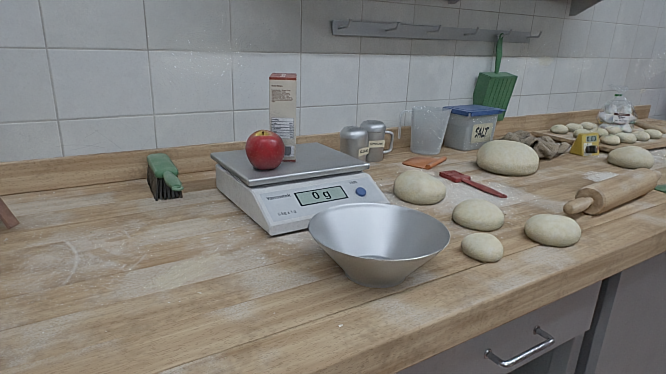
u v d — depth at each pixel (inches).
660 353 47.72
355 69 53.12
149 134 42.91
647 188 41.81
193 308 23.04
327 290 25.14
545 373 42.85
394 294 25.01
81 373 18.41
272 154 33.71
